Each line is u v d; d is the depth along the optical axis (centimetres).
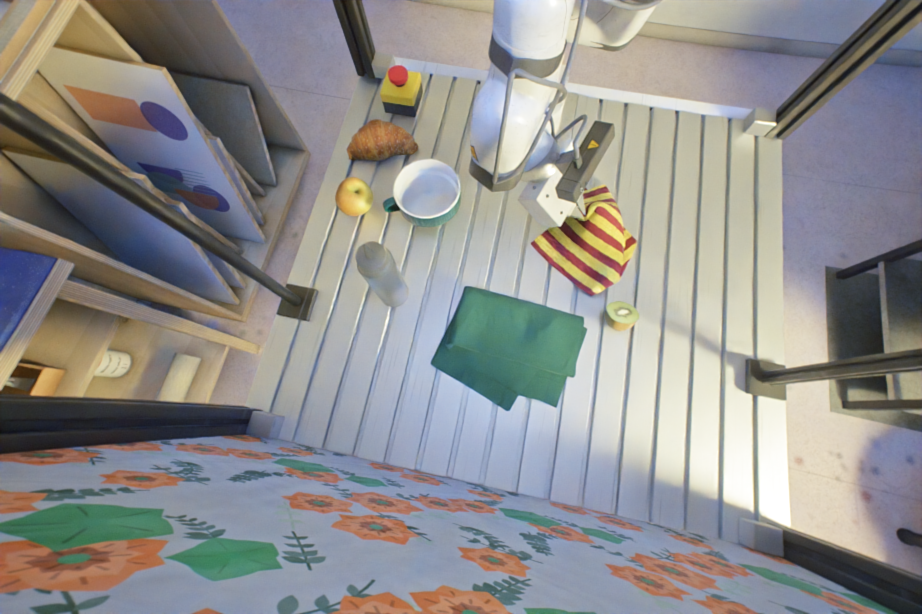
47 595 16.4
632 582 32.3
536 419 68.3
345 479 47.5
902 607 44.5
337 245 77.7
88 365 106.8
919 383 139.7
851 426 153.9
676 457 66.4
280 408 69.1
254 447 55.4
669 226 79.1
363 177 81.9
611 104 86.4
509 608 22.8
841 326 164.3
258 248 166.0
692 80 200.2
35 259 80.7
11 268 80.2
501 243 77.4
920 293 148.5
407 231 78.3
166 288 119.4
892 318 146.0
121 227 129.8
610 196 78.2
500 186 58.3
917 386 139.4
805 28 191.6
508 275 75.6
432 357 71.4
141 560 19.9
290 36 211.0
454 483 61.6
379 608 19.8
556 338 70.3
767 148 82.9
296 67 205.2
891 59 197.8
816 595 42.9
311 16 214.8
